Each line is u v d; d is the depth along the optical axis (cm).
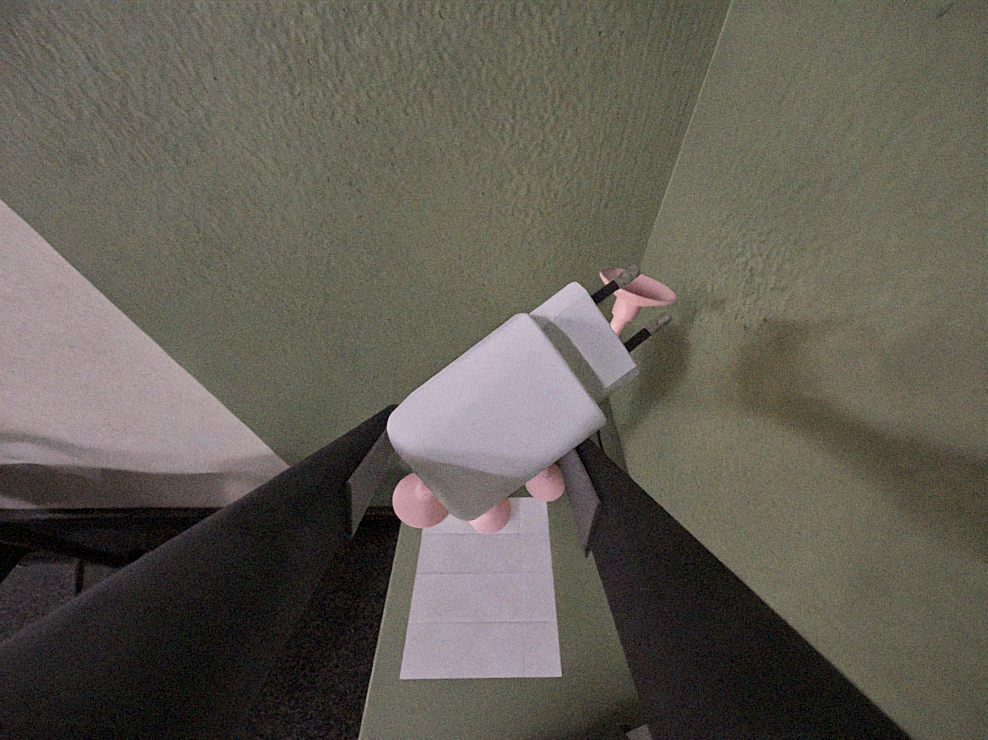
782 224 20.1
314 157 31.8
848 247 16.3
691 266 29.9
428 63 26.9
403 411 8.7
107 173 32.6
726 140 25.2
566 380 8.3
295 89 28.0
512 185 33.8
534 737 28.5
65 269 40.4
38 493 90.8
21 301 43.8
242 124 29.8
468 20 25.2
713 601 5.0
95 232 37.0
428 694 30.3
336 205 35.1
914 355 13.7
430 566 37.1
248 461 78.2
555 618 34.1
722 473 25.7
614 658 32.0
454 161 32.2
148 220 36.1
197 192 34.0
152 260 39.6
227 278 41.5
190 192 34.0
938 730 12.9
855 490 16.0
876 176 15.1
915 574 13.7
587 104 29.0
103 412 62.7
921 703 13.5
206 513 98.5
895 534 14.3
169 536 106.4
